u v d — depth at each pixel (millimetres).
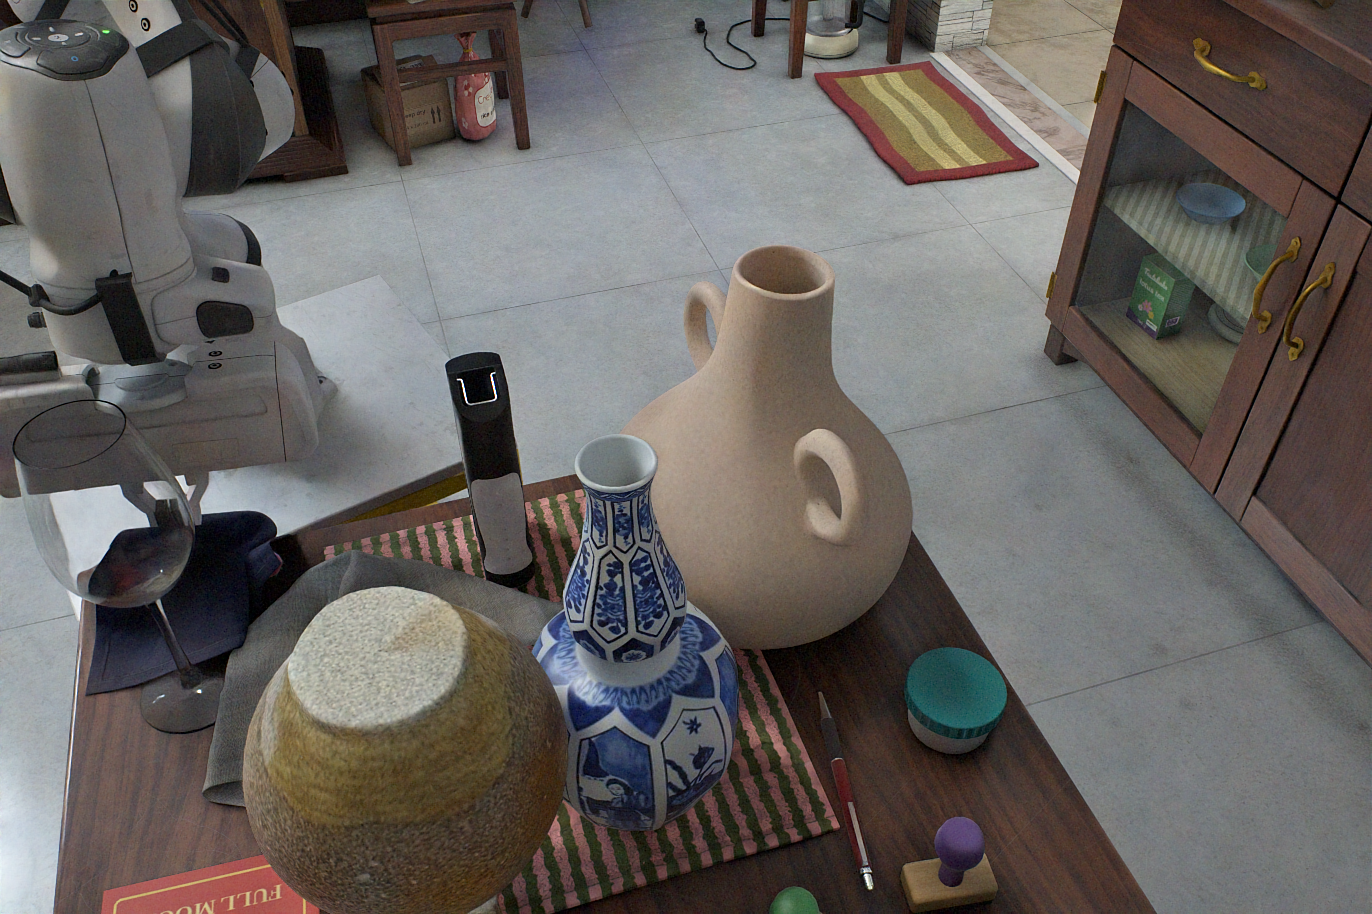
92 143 624
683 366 2242
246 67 1027
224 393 739
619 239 2582
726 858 677
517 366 2245
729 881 670
